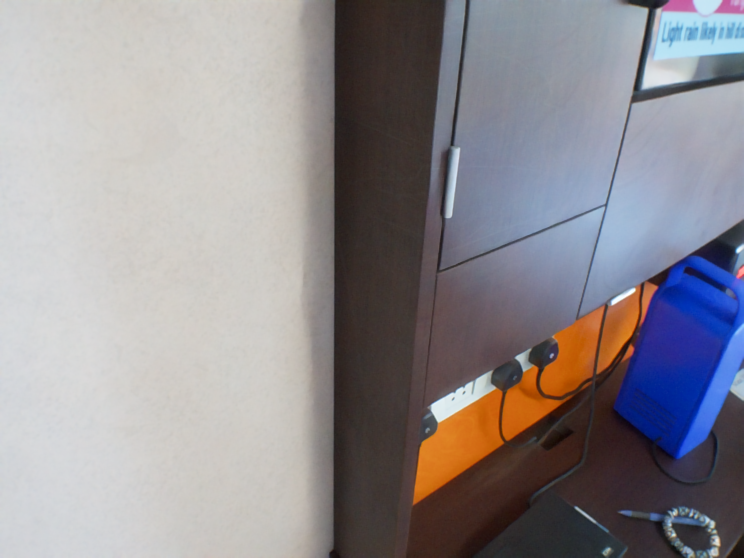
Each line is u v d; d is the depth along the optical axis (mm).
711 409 840
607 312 930
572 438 909
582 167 499
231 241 446
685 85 595
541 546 707
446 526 769
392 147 406
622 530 762
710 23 538
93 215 372
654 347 864
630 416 934
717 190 740
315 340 553
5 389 381
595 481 836
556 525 733
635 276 678
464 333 496
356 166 448
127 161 371
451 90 363
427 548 740
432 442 753
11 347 372
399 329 466
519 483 832
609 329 967
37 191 343
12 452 403
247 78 398
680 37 509
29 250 355
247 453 561
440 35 340
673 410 855
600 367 1017
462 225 429
